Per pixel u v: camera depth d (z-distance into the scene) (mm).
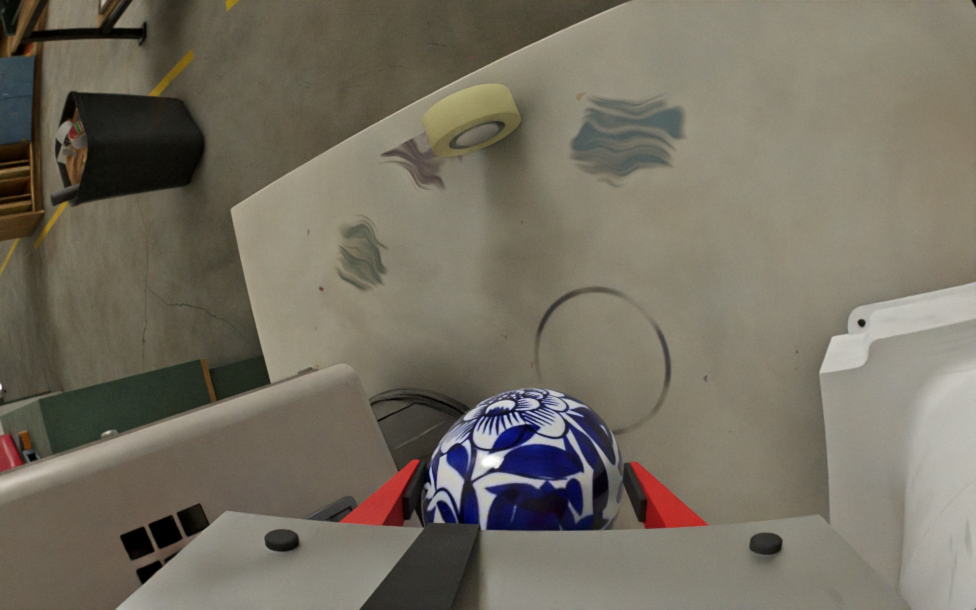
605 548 104
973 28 206
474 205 413
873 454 224
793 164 295
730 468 339
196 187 2195
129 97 1987
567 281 383
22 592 143
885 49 250
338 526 113
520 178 390
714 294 332
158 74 2303
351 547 104
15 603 138
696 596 85
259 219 545
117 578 177
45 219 3464
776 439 321
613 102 347
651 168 342
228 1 1966
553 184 378
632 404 370
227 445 233
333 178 483
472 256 420
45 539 161
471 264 421
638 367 364
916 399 210
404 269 455
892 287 273
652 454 367
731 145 313
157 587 82
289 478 248
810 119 285
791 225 302
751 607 79
